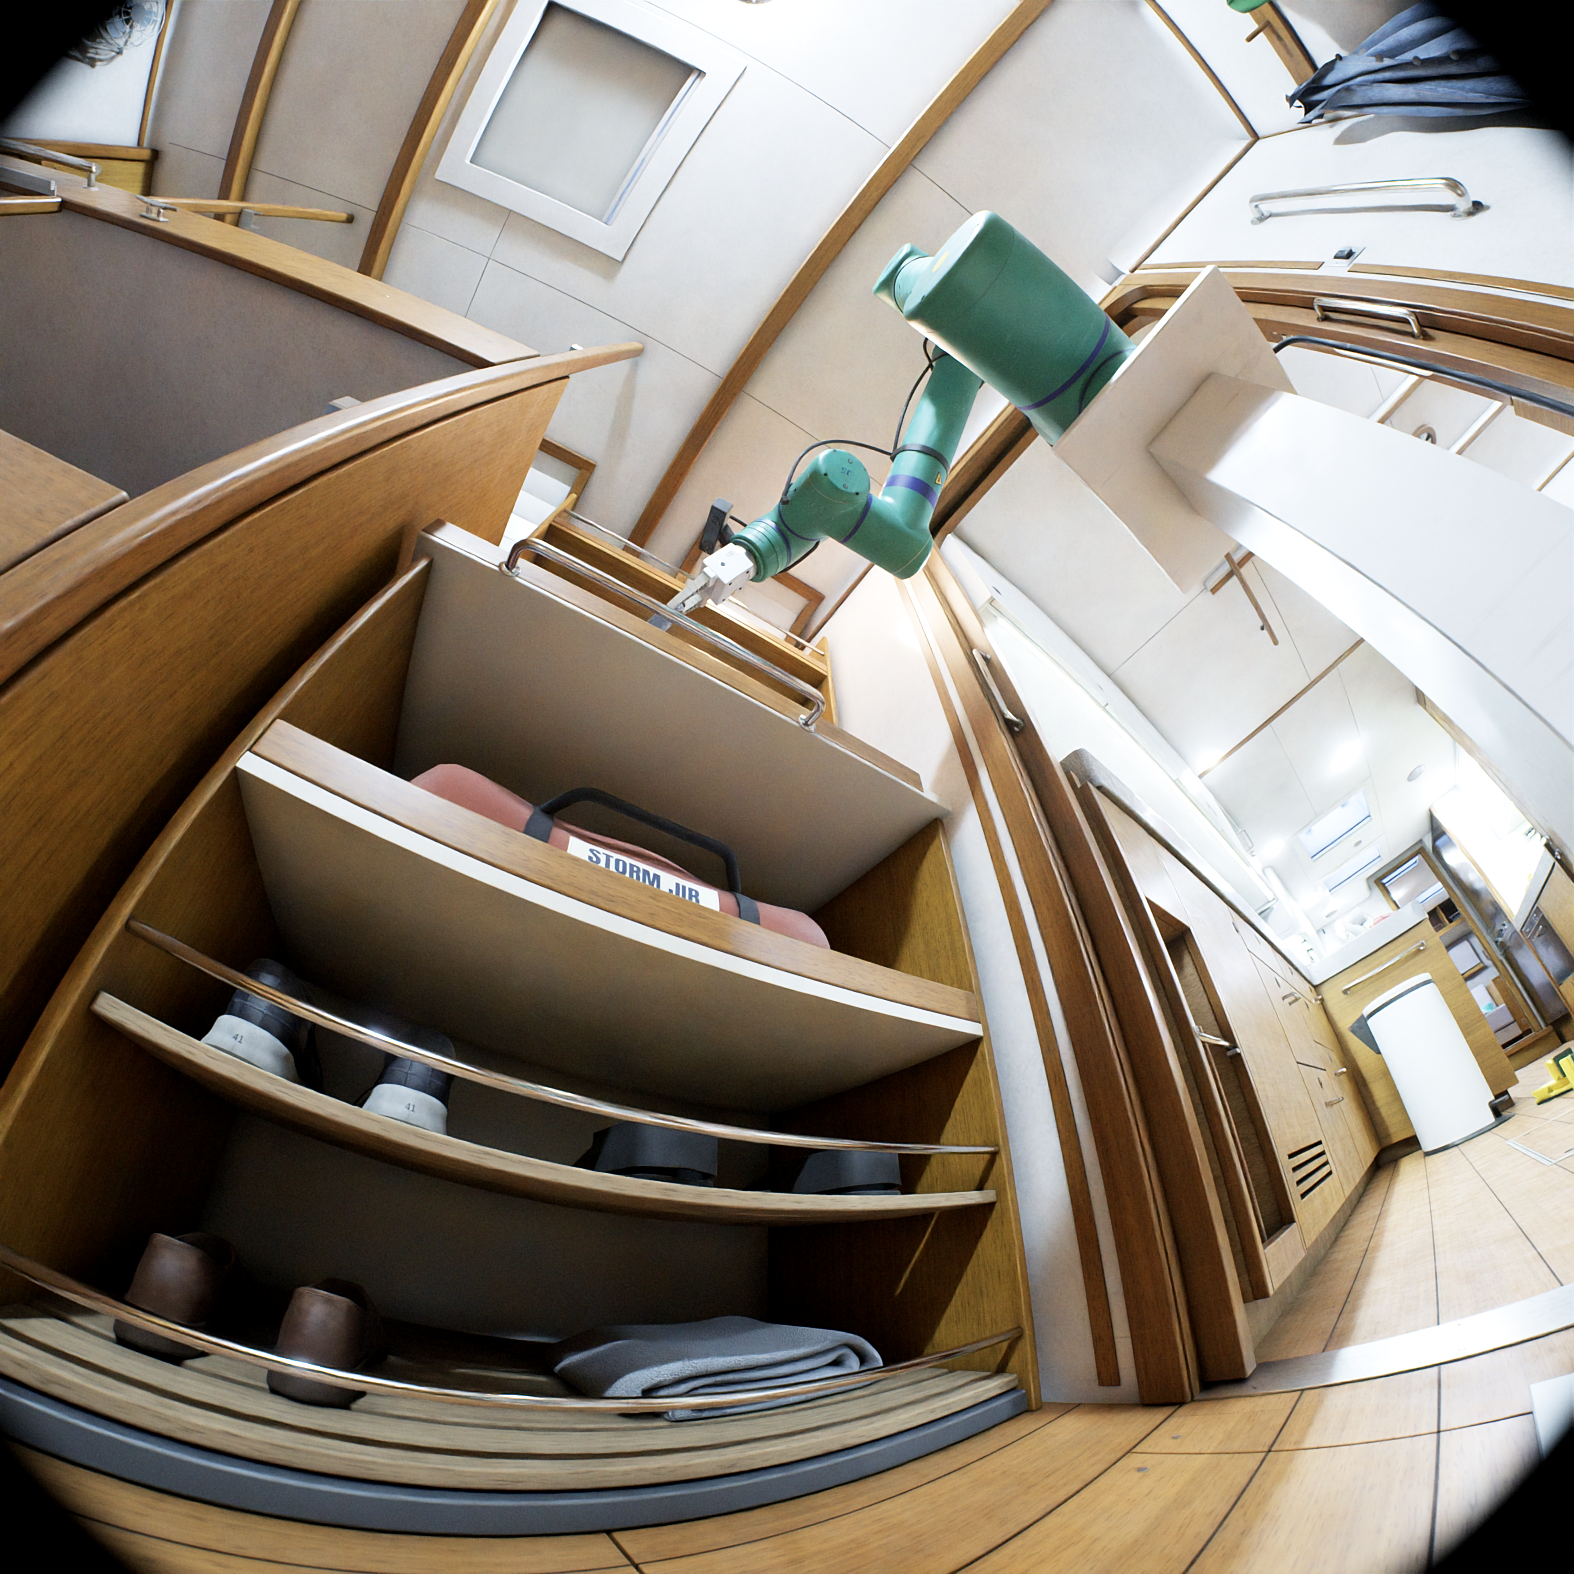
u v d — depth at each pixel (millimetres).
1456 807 2534
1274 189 620
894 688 1349
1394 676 1980
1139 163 842
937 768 1082
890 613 1531
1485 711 155
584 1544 156
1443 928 4238
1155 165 835
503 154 895
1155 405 361
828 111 854
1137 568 1775
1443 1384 116
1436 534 163
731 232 1099
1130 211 948
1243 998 801
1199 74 602
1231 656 2007
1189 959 781
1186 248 863
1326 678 2038
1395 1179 868
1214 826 1970
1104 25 581
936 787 1062
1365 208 425
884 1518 199
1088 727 1640
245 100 540
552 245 1086
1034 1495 197
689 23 675
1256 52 441
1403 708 2120
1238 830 2731
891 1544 168
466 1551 125
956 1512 195
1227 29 434
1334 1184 623
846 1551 165
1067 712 1601
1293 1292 426
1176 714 2251
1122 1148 474
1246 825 2829
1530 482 1102
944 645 1213
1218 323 299
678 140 904
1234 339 305
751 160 955
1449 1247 302
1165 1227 398
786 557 913
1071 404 477
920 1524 187
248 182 734
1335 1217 671
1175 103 691
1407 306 378
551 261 1119
